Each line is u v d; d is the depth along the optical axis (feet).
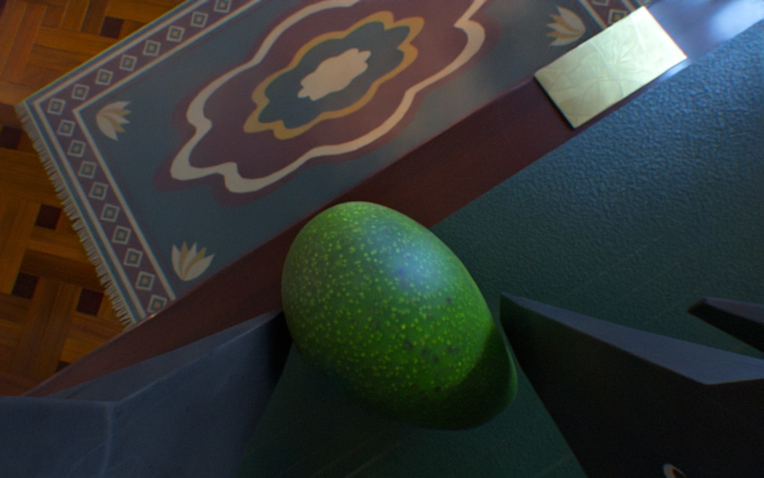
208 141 3.073
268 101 3.087
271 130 3.052
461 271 0.265
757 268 0.388
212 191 3.015
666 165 0.407
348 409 0.394
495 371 0.261
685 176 0.404
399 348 0.212
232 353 0.219
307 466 0.389
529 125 0.425
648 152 0.410
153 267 2.962
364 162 2.969
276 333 0.278
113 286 2.987
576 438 0.202
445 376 0.225
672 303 0.388
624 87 0.420
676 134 0.411
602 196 0.407
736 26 0.425
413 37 3.083
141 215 3.025
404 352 0.213
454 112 2.978
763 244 0.390
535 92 0.429
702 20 0.428
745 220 0.395
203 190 3.021
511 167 0.420
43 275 3.034
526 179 0.414
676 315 0.387
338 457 0.389
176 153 3.077
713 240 0.394
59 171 3.119
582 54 0.428
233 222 2.971
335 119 3.031
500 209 0.412
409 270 0.226
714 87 0.415
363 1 3.153
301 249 0.252
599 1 3.025
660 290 0.391
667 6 0.433
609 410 0.172
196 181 3.034
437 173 0.424
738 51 0.419
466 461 0.381
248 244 2.940
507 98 0.430
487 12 3.072
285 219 2.948
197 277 2.930
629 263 0.396
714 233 0.395
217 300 0.420
